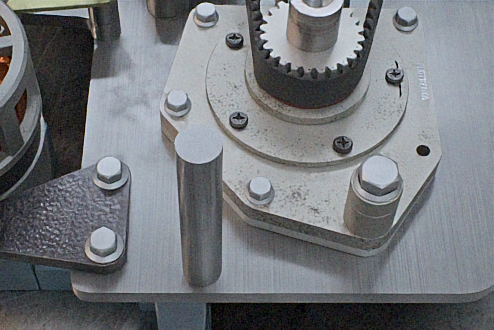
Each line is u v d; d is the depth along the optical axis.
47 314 0.631
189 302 0.555
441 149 0.585
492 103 0.606
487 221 0.557
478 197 0.566
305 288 0.530
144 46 0.626
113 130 0.587
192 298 0.532
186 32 0.607
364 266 0.538
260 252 0.542
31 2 0.594
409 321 0.635
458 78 0.617
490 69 0.622
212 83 0.578
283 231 0.545
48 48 0.761
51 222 0.538
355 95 0.566
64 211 0.542
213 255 0.504
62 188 0.551
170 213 0.555
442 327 0.633
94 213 0.542
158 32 0.633
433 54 0.628
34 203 0.545
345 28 0.553
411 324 0.633
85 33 0.770
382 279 0.534
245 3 0.650
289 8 0.529
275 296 0.531
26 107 0.571
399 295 0.532
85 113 0.725
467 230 0.553
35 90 0.573
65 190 0.550
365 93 0.570
